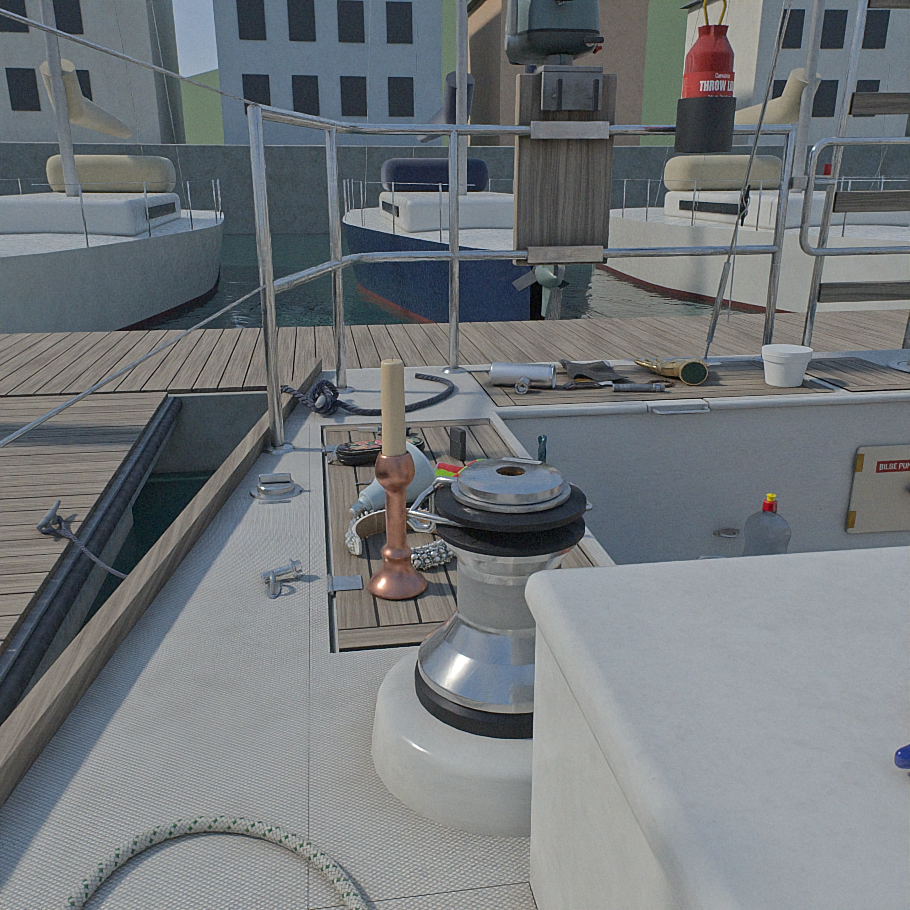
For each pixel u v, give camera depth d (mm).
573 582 568
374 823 718
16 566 2884
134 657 965
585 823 497
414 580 1102
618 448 2041
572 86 2170
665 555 2144
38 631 2571
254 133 1511
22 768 773
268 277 1585
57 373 5658
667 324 7448
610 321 7618
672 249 2343
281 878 664
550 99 2171
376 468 1064
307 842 682
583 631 507
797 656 482
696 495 2109
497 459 774
